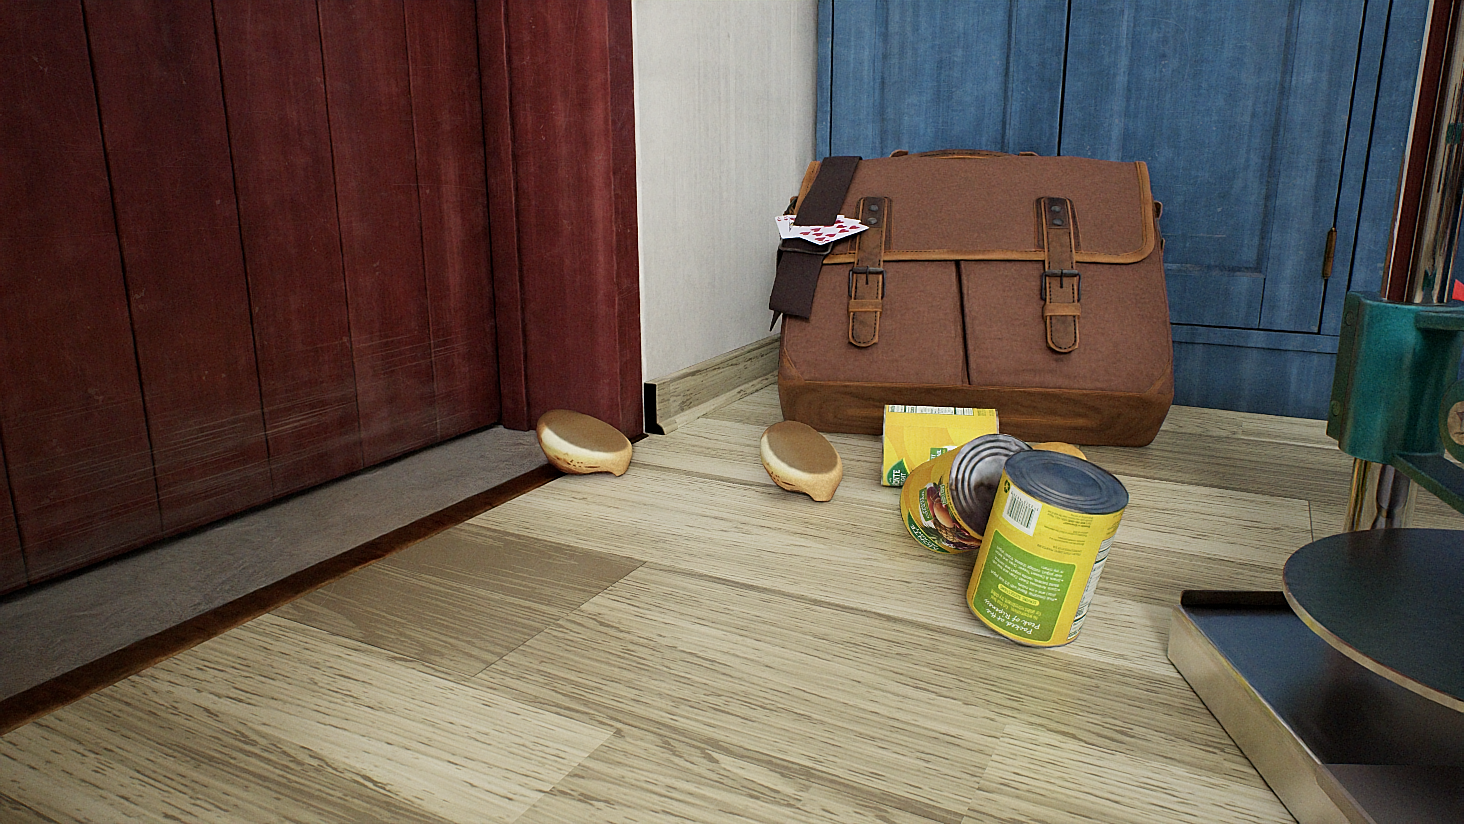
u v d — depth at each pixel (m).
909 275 1.029
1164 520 0.840
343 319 0.916
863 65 1.297
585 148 1.001
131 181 0.731
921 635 0.643
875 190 1.119
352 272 0.919
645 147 1.041
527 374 1.102
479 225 1.061
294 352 0.873
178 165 0.761
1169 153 1.155
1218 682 0.542
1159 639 0.637
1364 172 1.116
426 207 0.991
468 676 0.595
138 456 0.759
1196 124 1.135
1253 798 0.480
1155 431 1.010
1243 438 1.076
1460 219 0.550
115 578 0.734
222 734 0.537
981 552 0.642
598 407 1.065
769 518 0.848
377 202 0.936
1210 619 0.580
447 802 0.480
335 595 0.705
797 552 0.776
